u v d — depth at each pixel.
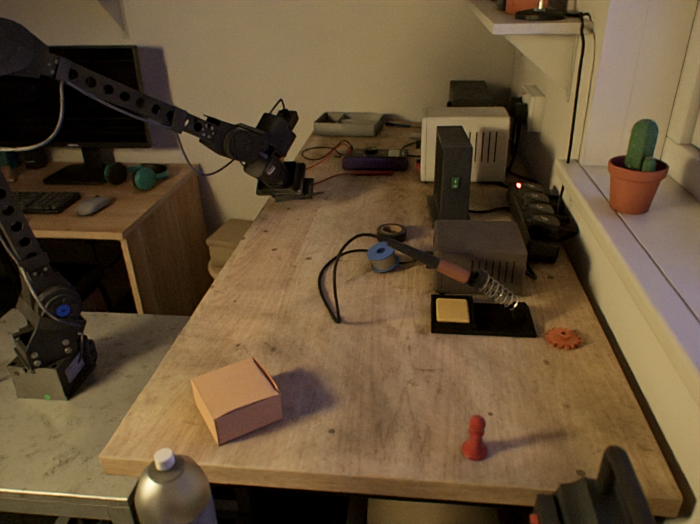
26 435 0.870
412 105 1.909
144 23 1.876
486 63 1.822
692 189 0.875
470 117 1.295
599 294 0.898
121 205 1.723
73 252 2.333
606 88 0.953
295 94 1.933
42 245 2.333
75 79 0.855
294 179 1.172
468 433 0.651
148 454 0.633
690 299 0.615
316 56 1.867
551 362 0.762
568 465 0.607
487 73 1.836
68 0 1.867
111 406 0.923
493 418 0.671
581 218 1.010
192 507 0.499
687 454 0.598
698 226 0.779
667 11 0.889
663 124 0.969
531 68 1.514
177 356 0.790
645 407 0.708
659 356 0.673
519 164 1.493
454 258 0.881
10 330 1.123
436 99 1.891
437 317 0.830
